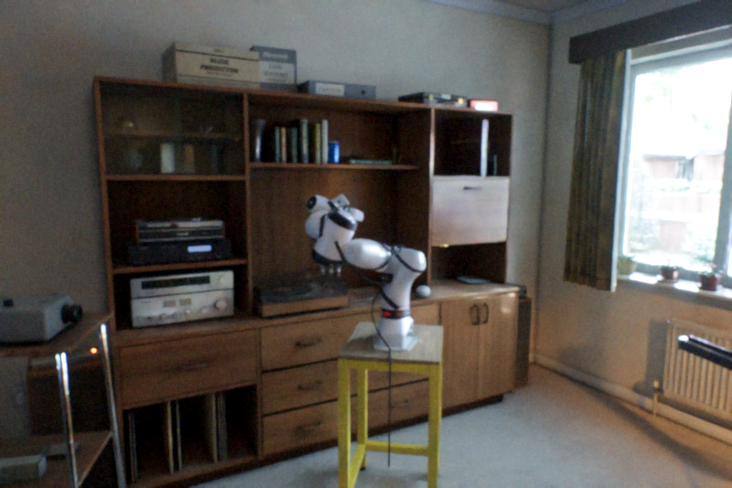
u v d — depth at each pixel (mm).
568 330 3626
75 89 2294
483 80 3372
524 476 2437
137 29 2381
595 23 3294
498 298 3033
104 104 2334
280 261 2829
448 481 2392
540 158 3705
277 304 2392
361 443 2453
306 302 2463
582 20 3376
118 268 2148
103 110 2335
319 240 1882
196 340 2215
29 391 2099
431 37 3141
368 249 1882
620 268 3192
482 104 3035
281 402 2443
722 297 2660
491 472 2467
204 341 2232
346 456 2022
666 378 2973
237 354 2310
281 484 2363
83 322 1699
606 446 2714
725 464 2560
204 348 2235
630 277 3114
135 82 2065
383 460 2564
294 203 2826
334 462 2544
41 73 2228
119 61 2362
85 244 2387
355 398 2640
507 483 2381
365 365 1959
